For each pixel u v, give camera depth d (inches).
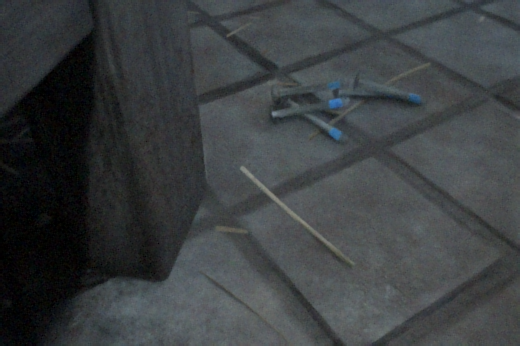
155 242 8.98
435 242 10.51
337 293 9.58
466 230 10.76
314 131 13.36
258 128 13.46
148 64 7.59
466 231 10.74
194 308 9.34
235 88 14.93
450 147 12.85
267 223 10.91
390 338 8.88
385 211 11.18
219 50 16.65
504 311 9.28
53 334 8.94
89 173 8.12
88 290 9.63
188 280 9.80
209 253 10.30
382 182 11.88
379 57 16.29
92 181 8.23
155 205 8.58
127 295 9.55
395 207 11.27
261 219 11.00
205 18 18.44
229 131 13.36
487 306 9.36
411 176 12.03
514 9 18.98
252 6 19.21
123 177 8.02
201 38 17.28
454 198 11.48
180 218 9.95
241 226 10.85
